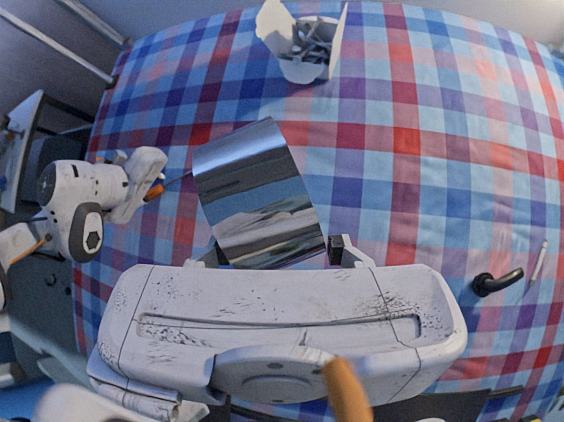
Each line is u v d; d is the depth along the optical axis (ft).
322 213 1.753
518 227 1.364
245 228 0.521
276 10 1.481
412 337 0.341
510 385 1.166
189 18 2.302
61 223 0.992
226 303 0.406
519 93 1.418
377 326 0.368
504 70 1.467
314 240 0.568
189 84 2.188
